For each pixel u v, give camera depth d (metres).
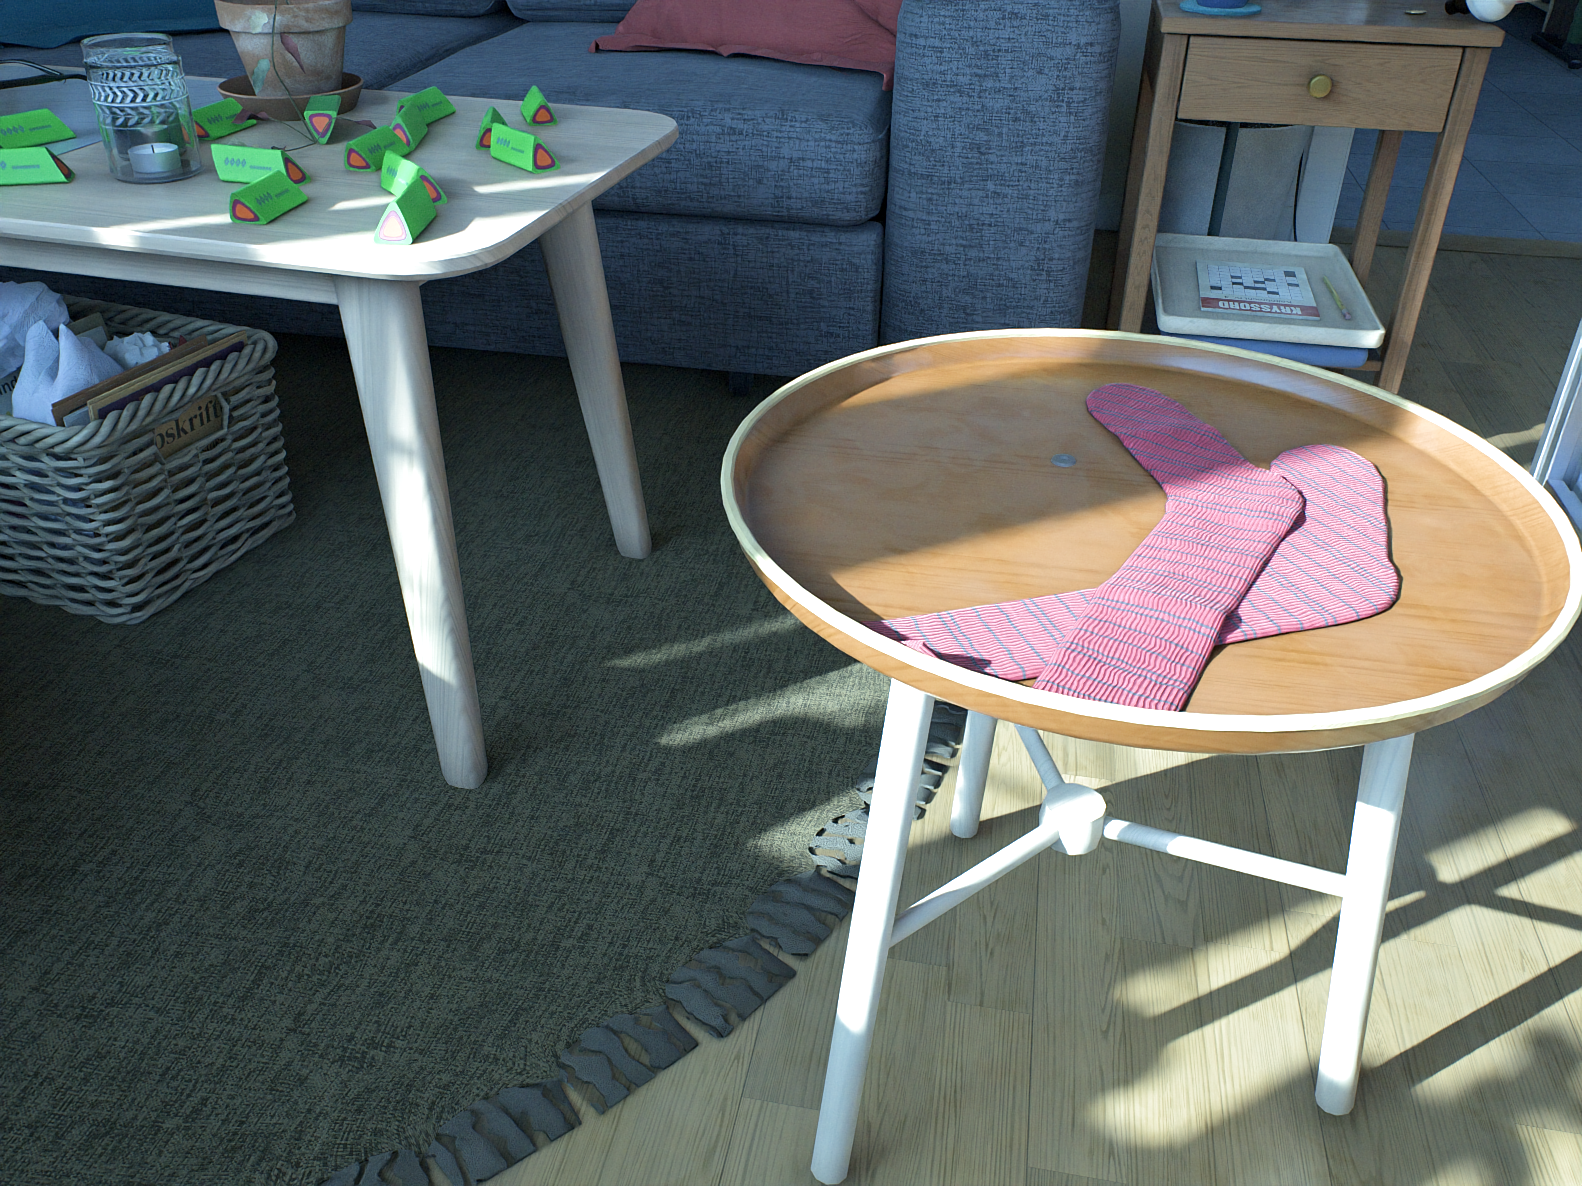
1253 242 1.986
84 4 2.036
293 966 1.027
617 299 1.882
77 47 1.985
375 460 1.085
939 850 1.151
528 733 1.277
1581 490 1.260
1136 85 2.567
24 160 1.073
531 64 1.916
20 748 1.249
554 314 1.913
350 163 1.122
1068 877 1.124
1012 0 1.587
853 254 1.786
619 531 1.540
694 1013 0.993
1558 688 1.365
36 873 1.109
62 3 2.025
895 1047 0.973
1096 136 1.659
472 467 1.757
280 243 0.956
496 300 1.918
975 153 1.673
